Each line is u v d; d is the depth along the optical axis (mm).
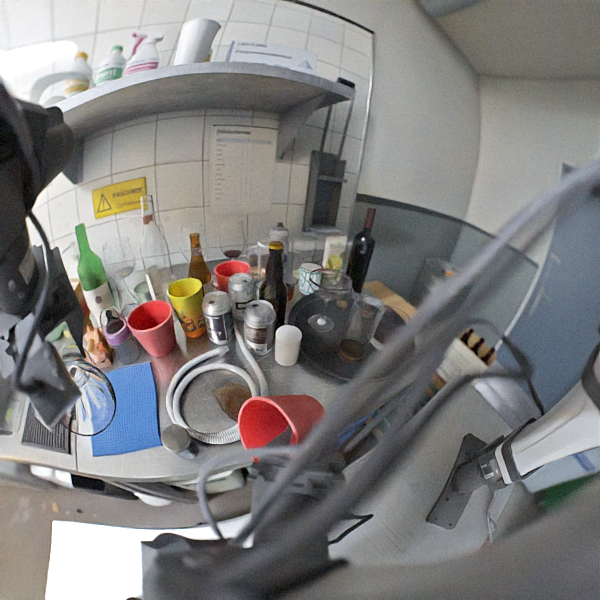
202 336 477
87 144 270
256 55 268
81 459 149
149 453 231
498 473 101
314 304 630
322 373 429
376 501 191
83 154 282
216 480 498
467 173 1026
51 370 59
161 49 170
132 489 281
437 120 695
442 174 938
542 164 431
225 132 481
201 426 299
